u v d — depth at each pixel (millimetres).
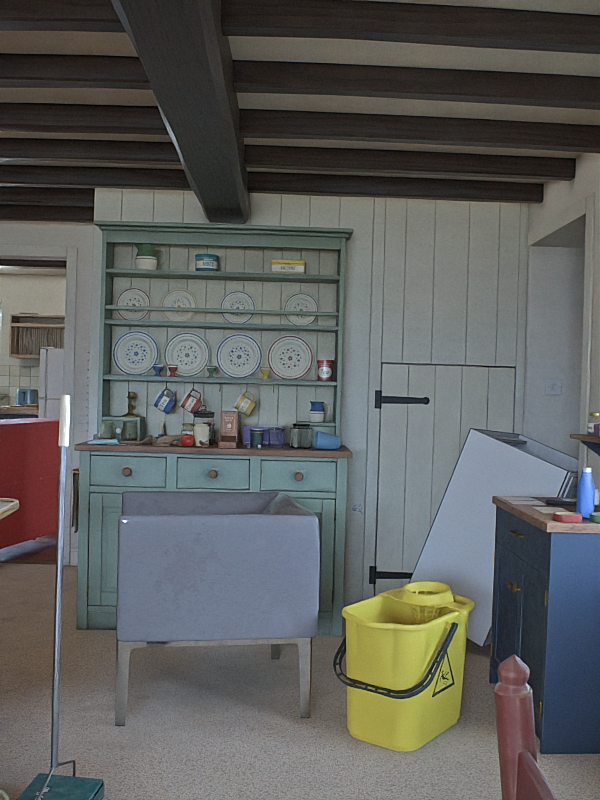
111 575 3921
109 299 4274
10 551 5690
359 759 2612
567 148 3272
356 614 2879
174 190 4356
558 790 2422
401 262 4399
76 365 5297
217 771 2499
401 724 2666
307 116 3204
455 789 2421
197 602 2838
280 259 4365
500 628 3246
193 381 4192
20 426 5302
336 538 3948
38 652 3558
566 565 2667
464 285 4411
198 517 2844
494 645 3302
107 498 3912
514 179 4122
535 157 3709
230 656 3603
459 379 4419
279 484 3935
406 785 2441
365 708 2736
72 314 5277
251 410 4180
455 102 3054
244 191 3803
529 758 708
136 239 4166
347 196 4209
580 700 2676
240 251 4358
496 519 3340
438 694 2776
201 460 3922
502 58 2631
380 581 4422
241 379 4199
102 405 4182
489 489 3720
